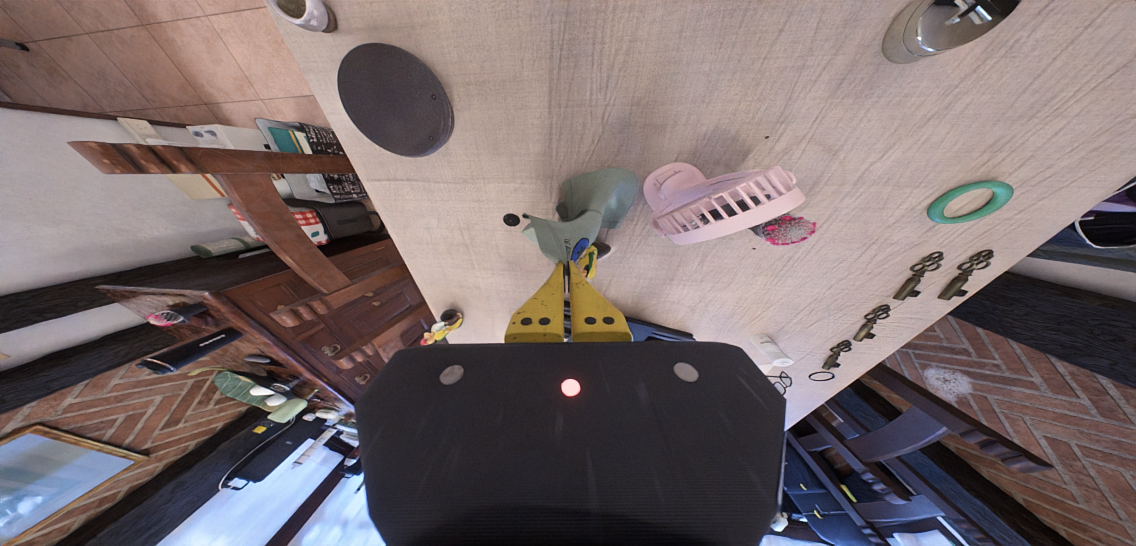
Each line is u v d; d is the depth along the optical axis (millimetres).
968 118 280
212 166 336
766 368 604
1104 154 283
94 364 794
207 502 1124
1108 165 288
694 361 59
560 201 408
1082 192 306
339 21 302
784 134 312
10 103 704
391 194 442
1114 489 685
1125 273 689
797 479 1299
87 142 260
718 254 429
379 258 1276
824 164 326
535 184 396
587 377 55
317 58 328
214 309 724
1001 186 305
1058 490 766
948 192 322
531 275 519
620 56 287
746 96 294
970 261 372
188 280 820
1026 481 821
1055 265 793
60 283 786
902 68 263
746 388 52
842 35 254
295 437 1167
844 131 302
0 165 700
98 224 843
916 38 230
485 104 336
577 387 52
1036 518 800
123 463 895
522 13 276
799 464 1325
